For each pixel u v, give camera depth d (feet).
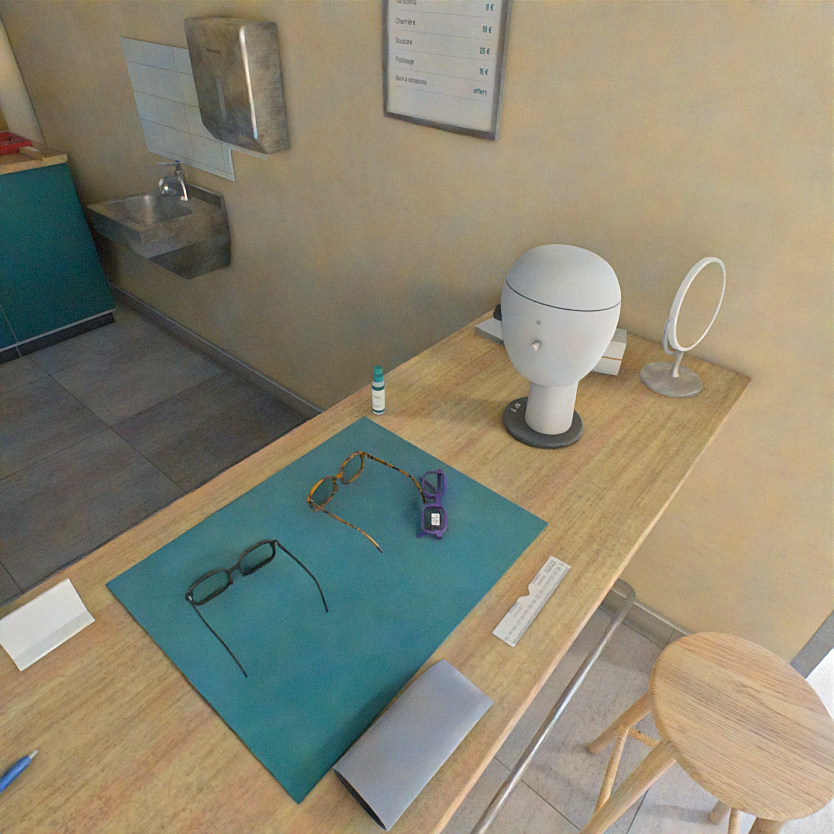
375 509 2.952
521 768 4.244
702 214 3.785
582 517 2.962
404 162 5.183
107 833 1.850
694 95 3.506
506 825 4.552
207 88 5.833
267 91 5.598
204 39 5.519
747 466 4.399
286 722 2.119
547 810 4.640
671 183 3.820
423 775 1.927
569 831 4.531
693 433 3.521
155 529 2.831
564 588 2.621
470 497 3.035
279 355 8.253
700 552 5.058
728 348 4.079
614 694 5.394
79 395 8.818
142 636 2.386
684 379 3.901
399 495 3.034
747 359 4.029
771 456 4.240
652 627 5.831
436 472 3.053
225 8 5.744
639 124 3.780
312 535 2.809
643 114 3.737
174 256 7.173
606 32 3.657
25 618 2.247
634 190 3.995
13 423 8.259
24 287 9.004
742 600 5.004
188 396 8.867
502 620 2.479
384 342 6.563
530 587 2.614
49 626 2.348
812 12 2.997
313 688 2.220
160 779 1.975
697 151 3.635
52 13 7.944
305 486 3.068
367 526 2.862
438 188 5.072
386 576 2.633
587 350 2.954
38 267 9.037
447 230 5.224
